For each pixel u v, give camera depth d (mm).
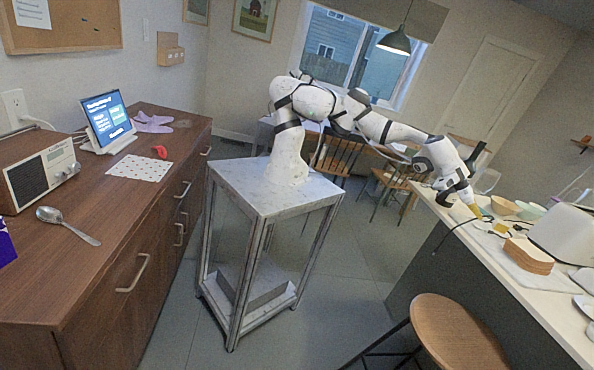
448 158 896
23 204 620
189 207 1405
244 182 963
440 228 1425
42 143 665
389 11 2953
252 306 1266
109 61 1183
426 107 3657
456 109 3713
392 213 2971
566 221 926
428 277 1446
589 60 3176
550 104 3514
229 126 3546
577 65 3289
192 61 2497
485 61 3407
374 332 1549
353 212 2747
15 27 710
